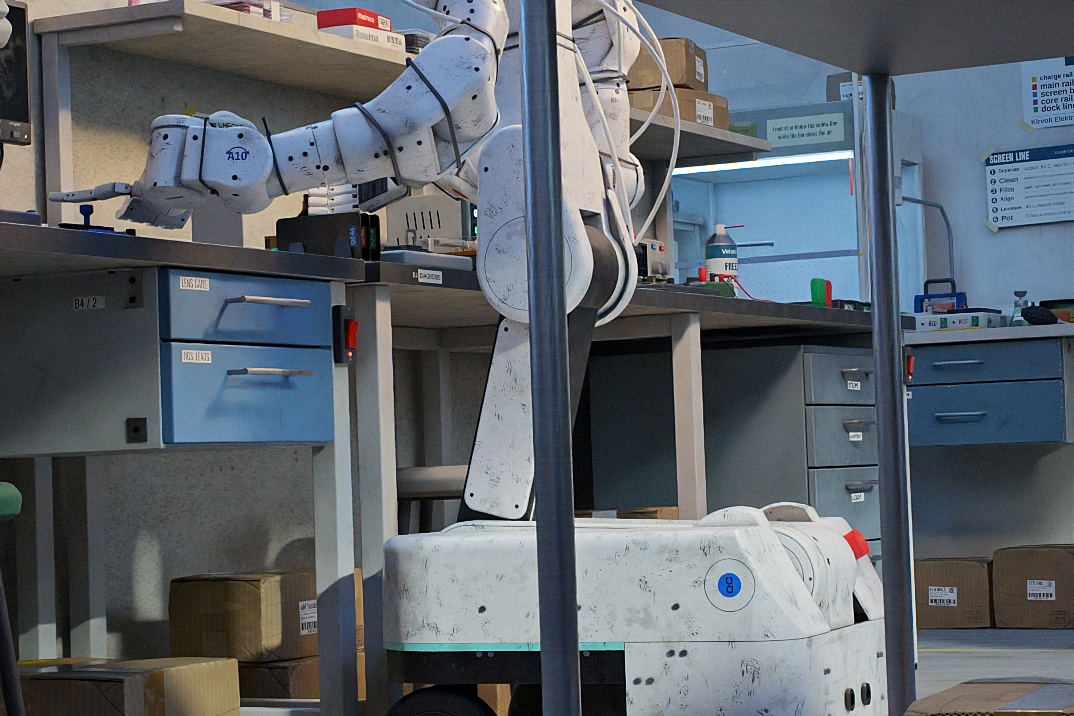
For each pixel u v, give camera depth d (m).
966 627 6.767
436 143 3.202
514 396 3.481
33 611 3.772
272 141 3.119
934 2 1.877
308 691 3.835
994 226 7.264
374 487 3.643
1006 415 6.651
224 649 3.841
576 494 5.444
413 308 4.225
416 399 4.878
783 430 5.130
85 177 4.020
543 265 1.655
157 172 3.112
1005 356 6.655
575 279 3.395
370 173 3.135
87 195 3.252
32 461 3.778
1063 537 7.177
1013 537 7.244
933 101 7.379
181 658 3.540
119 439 3.229
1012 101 7.269
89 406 3.252
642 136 5.404
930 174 7.378
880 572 5.388
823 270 7.422
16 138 3.560
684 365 4.597
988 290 7.291
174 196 3.133
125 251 3.104
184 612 3.888
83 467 3.884
